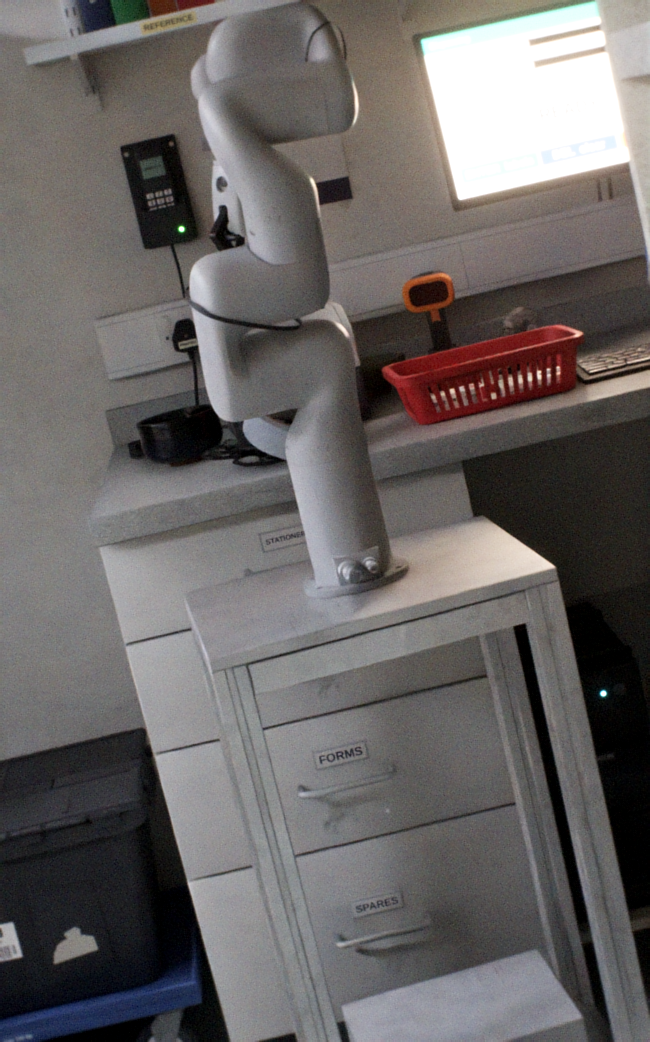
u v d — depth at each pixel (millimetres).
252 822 2133
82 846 2863
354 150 3116
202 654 2321
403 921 2703
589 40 2972
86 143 3088
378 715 2648
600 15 1277
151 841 3168
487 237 3109
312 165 3115
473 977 2483
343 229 3138
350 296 3113
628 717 2817
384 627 2129
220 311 2133
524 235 3112
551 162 2980
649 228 1295
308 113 2112
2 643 3225
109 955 2914
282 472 2549
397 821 2677
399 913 2701
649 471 3178
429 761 2664
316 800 2664
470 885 2700
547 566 2153
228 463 2724
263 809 2140
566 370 2651
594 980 2943
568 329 2716
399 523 2602
